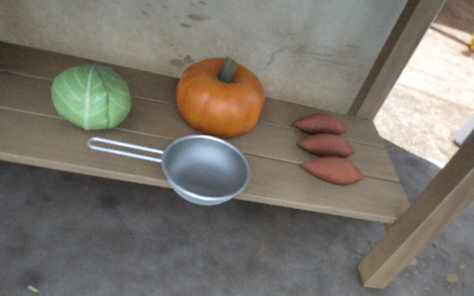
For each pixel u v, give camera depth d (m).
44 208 0.856
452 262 1.077
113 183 0.962
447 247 1.116
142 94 0.934
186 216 0.948
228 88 0.807
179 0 1.026
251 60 1.156
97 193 0.926
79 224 0.852
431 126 1.655
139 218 0.907
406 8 0.954
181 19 1.063
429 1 0.899
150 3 1.029
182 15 1.055
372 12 1.057
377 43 1.123
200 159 0.802
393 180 0.954
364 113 1.130
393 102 1.724
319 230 1.032
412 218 0.793
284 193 0.816
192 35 1.097
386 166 0.989
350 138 1.038
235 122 0.825
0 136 0.721
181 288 0.807
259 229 0.980
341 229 1.056
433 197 0.740
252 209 1.023
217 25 1.077
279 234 0.985
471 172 0.657
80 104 0.698
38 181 0.905
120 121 0.772
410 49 0.987
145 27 1.076
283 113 1.040
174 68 1.170
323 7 1.046
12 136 0.729
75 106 0.699
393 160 1.373
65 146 0.747
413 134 1.560
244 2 1.033
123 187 0.961
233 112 0.807
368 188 0.903
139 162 0.770
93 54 1.130
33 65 0.903
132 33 1.088
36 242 0.793
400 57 1.003
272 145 0.924
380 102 1.104
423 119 1.683
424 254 1.067
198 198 0.734
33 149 0.720
